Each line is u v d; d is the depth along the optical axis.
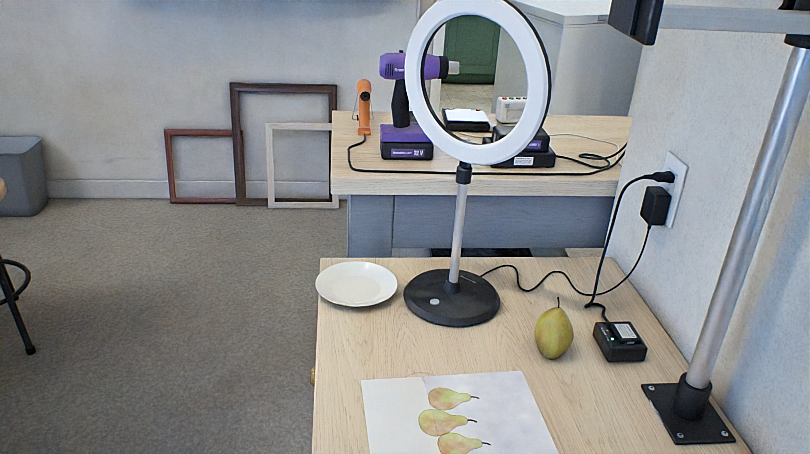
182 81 2.884
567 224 1.398
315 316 2.358
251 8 2.766
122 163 3.037
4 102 2.854
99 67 2.822
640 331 1.123
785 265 0.828
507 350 1.059
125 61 2.821
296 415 1.922
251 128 3.015
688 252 1.060
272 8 2.774
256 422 1.889
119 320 2.277
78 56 2.792
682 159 1.079
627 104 3.725
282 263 2.665
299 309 2.390
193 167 3.079
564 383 0.995
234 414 1.913
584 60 3.443
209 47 2.826
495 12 0.916
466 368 1.015
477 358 1.038
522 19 0.897
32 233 2.775
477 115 1.586
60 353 2.108
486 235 1.392
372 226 1.357
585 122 1.669
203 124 2.985
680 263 1.085
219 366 2.094
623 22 0.658
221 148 3.048
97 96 2.880
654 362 1.051
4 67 2.785
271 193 3.063
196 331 2.246
